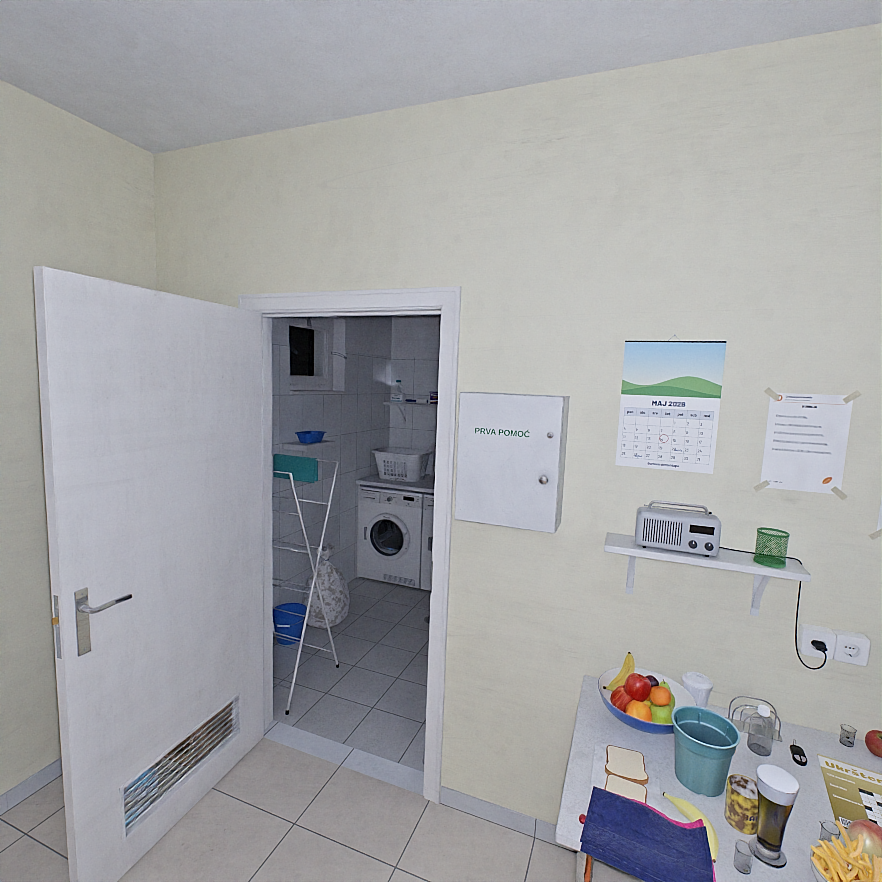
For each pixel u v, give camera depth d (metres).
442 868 1.799
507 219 1.758
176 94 1.825
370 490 4.477
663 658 1.705
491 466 1.710
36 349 1.939
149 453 1.698
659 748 1.438
